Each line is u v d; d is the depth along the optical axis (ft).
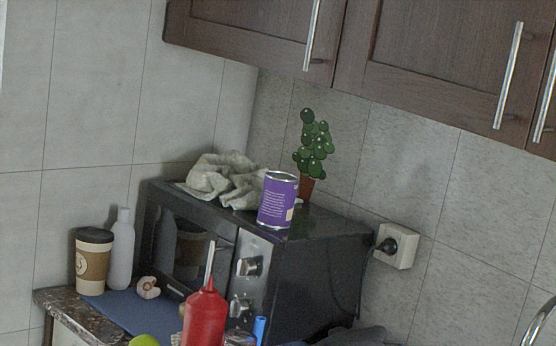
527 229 5.212
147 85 6.493
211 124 7.008
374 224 6.295
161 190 6.552
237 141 7.246
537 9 3.830
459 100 4.328
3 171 6.139
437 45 4.400
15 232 6.423
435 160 5.728
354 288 6.323
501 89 4.099
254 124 7.191
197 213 6.238
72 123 6.279
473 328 5.695
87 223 6.755
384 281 6.306
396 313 6.257
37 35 5.807
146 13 6.202
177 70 6.584
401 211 6.060
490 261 5.493
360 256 6.199
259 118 7.128
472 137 5.439
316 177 6.705
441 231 5.793
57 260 6.750
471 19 4.186
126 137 6.600
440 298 5.895
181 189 6.547
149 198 6.698
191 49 6.567
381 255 6.097
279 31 5.371
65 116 6.220
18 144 6.109
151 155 6.809
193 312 5.167
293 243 5.719
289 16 5.272
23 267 6.601
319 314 6.214
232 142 7.220
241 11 5.625
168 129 6.788
